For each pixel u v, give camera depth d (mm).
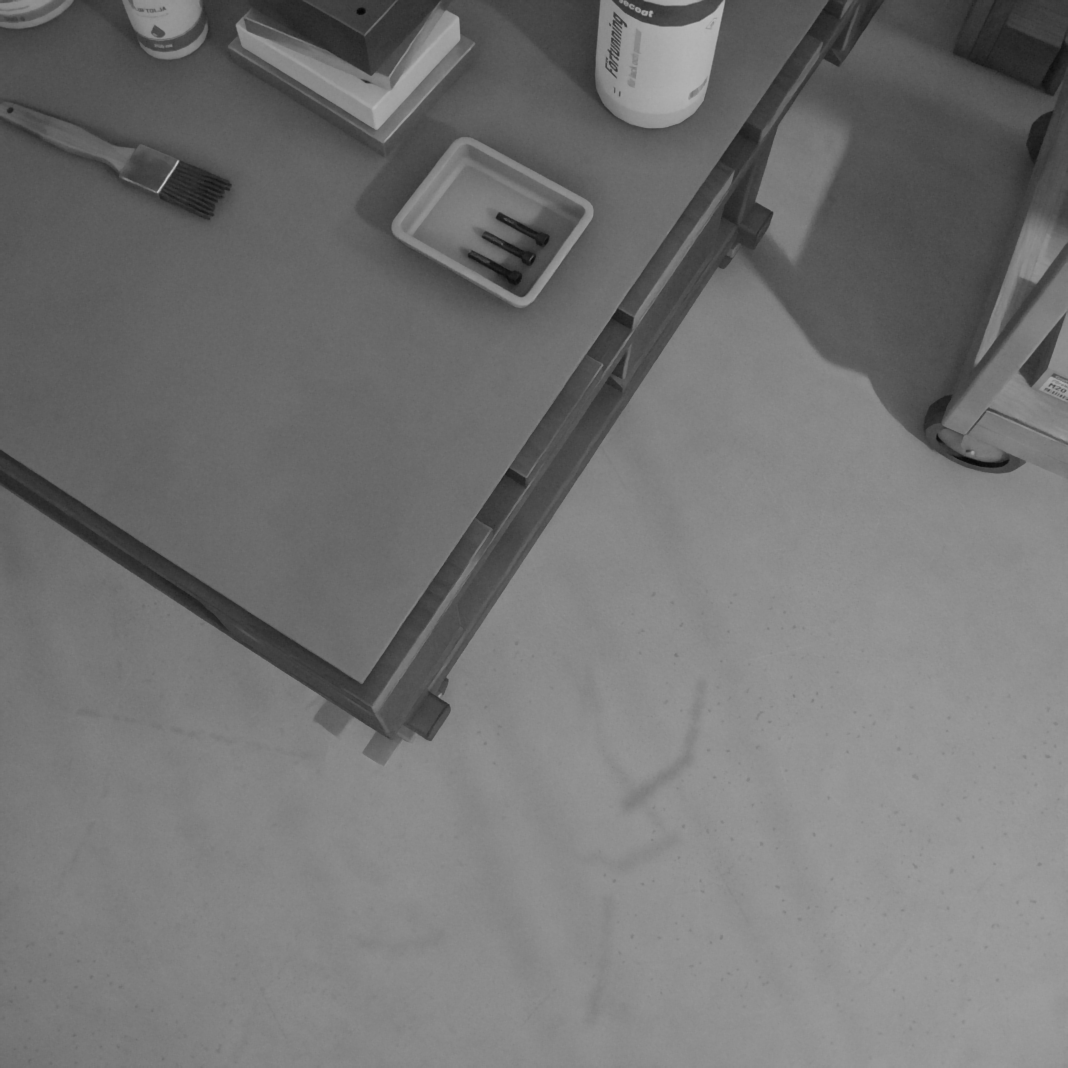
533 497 1536
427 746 1592
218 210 1052
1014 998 1517
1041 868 1557
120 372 1016
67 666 1612
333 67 1028
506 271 1027
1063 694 1613
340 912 1540
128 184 1054
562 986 1520
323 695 1084
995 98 1834
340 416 1008
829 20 1136
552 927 1538
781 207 1782
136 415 1007
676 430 1697
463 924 1538
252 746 1589
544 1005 1515
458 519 987
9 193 1056
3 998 1507
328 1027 1505
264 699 1604
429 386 1014
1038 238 1554
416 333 1025
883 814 1574
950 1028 1508
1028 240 1553
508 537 1524
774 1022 1511
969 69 1846
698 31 959
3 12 1072
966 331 1738
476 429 1006
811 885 1552
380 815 1570
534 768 1586
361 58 989
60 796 1571
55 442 1001
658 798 1578
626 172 1064
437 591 977
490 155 1042
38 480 997
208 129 1072
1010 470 1637
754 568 1652
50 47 1094
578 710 1604
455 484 994
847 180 1794
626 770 1586
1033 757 1592
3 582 1638
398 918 1539
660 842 1564
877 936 1537
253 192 1057
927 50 1853
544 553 1654
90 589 1637
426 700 1475
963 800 1579
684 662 1620
